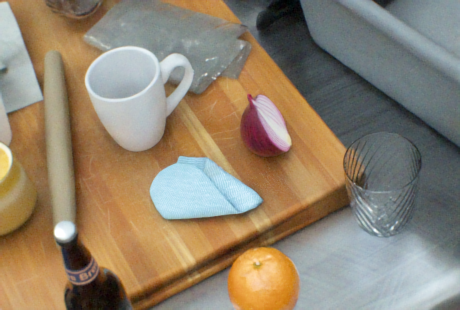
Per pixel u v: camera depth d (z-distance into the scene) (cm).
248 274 102.0
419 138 120.2
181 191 112.5
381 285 108.3
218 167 113.9
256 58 125.6
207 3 133.0
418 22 131.7
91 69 113.4
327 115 124.1
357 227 113.4
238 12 137.4
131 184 115.6
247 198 110.8
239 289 102.3
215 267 110.6
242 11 137.5
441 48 105.1
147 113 112.4
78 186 116.3
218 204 109.8
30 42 132.8
